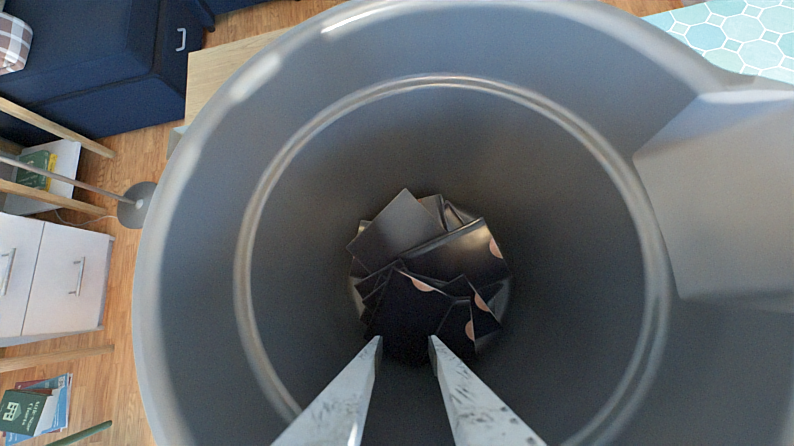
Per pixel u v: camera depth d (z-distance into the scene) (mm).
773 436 76
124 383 1145
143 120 1383
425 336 277
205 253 137
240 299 154
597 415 120
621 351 131
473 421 86
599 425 118
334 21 135
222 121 132
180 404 99
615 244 153
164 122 1421
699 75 102
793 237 103
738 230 114
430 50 158
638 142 133
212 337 128
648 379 119
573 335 175
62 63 1081
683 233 127
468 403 96
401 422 169
